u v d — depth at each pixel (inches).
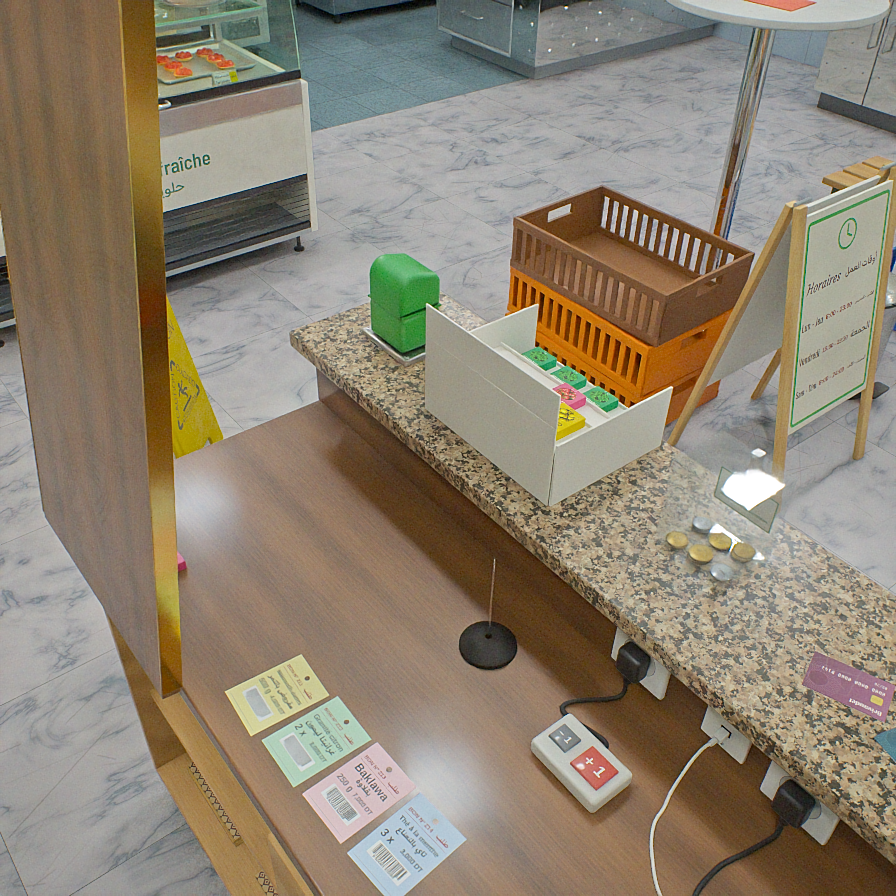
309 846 39.43
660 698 44.40
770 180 171.56
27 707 81.15
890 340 130.06
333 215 156.62
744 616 41.99
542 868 38.90
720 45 235.69
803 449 110.98
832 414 116.47
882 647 40.79
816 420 115.45
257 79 125.71
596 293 111.14
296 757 42.63
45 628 87.88
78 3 29.76
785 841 40.04
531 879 38.54
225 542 53.13
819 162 178.59
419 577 51.37
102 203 32.90
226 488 56.66
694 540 45.66
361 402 55.04
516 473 48.39
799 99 205.84
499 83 209.86
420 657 47.17
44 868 70.29
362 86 206.41
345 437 60.70
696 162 177.33
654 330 101.82
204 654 47.03
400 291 54.14
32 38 33.95
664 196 165.21
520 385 45.10
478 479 48.82
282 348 125.32
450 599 50.19
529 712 44.79
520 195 164.27
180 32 146.97
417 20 247.29
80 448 43.86
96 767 76.85
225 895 69.02
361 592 50.44
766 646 40.70
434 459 50.56
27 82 35.69
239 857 67.30
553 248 109.01
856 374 102.26
